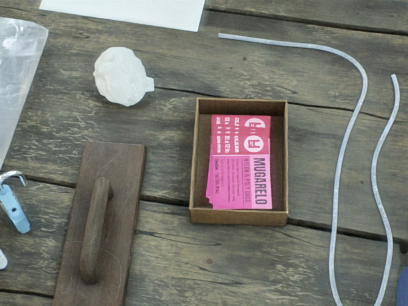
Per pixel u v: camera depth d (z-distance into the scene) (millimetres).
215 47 972
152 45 976
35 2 1018
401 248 848
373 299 798
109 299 790
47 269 824
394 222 842
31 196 870
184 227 845
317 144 895
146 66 960
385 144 893
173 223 848
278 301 799
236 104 896
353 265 817
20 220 816
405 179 869
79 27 994
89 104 932
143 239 839
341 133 902
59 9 1010
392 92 930
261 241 834
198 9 1005
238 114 915
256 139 874
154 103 931
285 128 867
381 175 872
